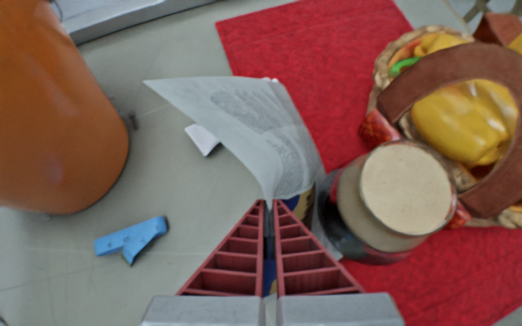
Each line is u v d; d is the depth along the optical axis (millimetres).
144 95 436
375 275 328
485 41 323
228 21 478
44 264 350
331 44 451
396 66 303
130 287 338
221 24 476
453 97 232
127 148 394
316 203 246
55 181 276
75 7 480
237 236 112
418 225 165
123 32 489
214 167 389
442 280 321
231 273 84
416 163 179
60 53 229
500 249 328
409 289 320
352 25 464
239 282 84
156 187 382
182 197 376
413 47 332
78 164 292
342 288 76
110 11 464
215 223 362
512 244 329
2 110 180
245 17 480
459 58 202
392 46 322
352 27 463
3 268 349
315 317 64
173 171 389
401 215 168
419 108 257
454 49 203
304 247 103
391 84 279
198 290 77
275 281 215
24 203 275
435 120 240
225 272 84
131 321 324
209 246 352
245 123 147
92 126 295
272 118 186
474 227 340
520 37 226
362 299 68
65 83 239
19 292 337
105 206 376
